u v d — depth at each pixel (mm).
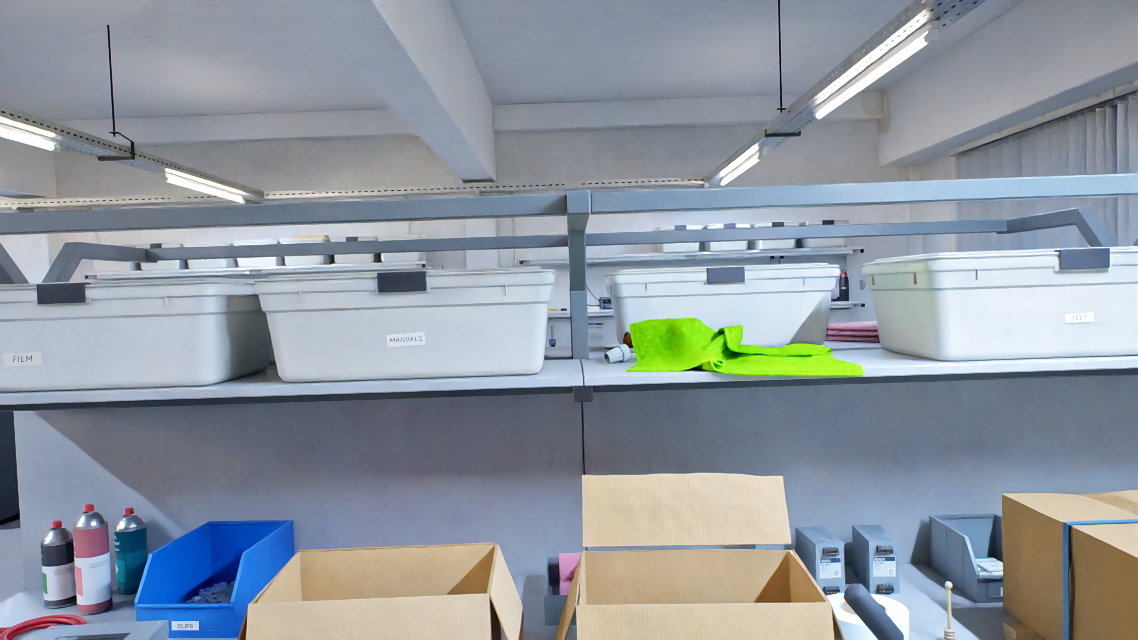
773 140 4641
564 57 5299
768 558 1438
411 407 1928
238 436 1935
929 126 5698
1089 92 4199
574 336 1937
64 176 6711
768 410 1922
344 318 1561
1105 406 1915
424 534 1941
